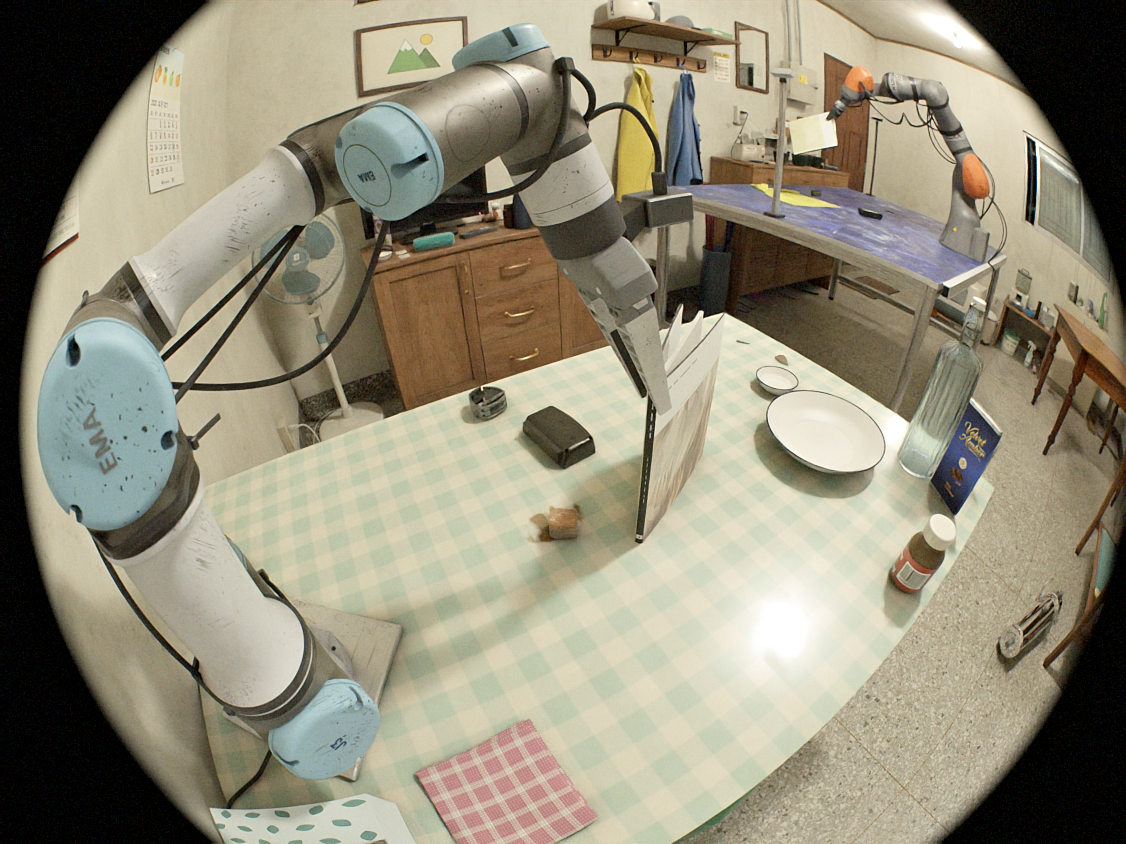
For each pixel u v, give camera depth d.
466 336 1.919
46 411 0.059
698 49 2.008
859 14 1.998
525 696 0.398
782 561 0.513
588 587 0.503
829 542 0.528
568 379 0.854
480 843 0.260
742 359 0.902
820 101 2.631
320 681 0.217
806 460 0.598
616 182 2.297
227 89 1.062
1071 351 1.337
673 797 0.305
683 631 0.451
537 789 0.313
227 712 0.162
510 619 0.470
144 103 0.355
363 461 0.683
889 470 0.623
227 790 0.240
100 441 0.086
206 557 0.152
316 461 0.684
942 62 1.967
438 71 1.532
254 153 1.323
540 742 0.352
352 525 0.577
